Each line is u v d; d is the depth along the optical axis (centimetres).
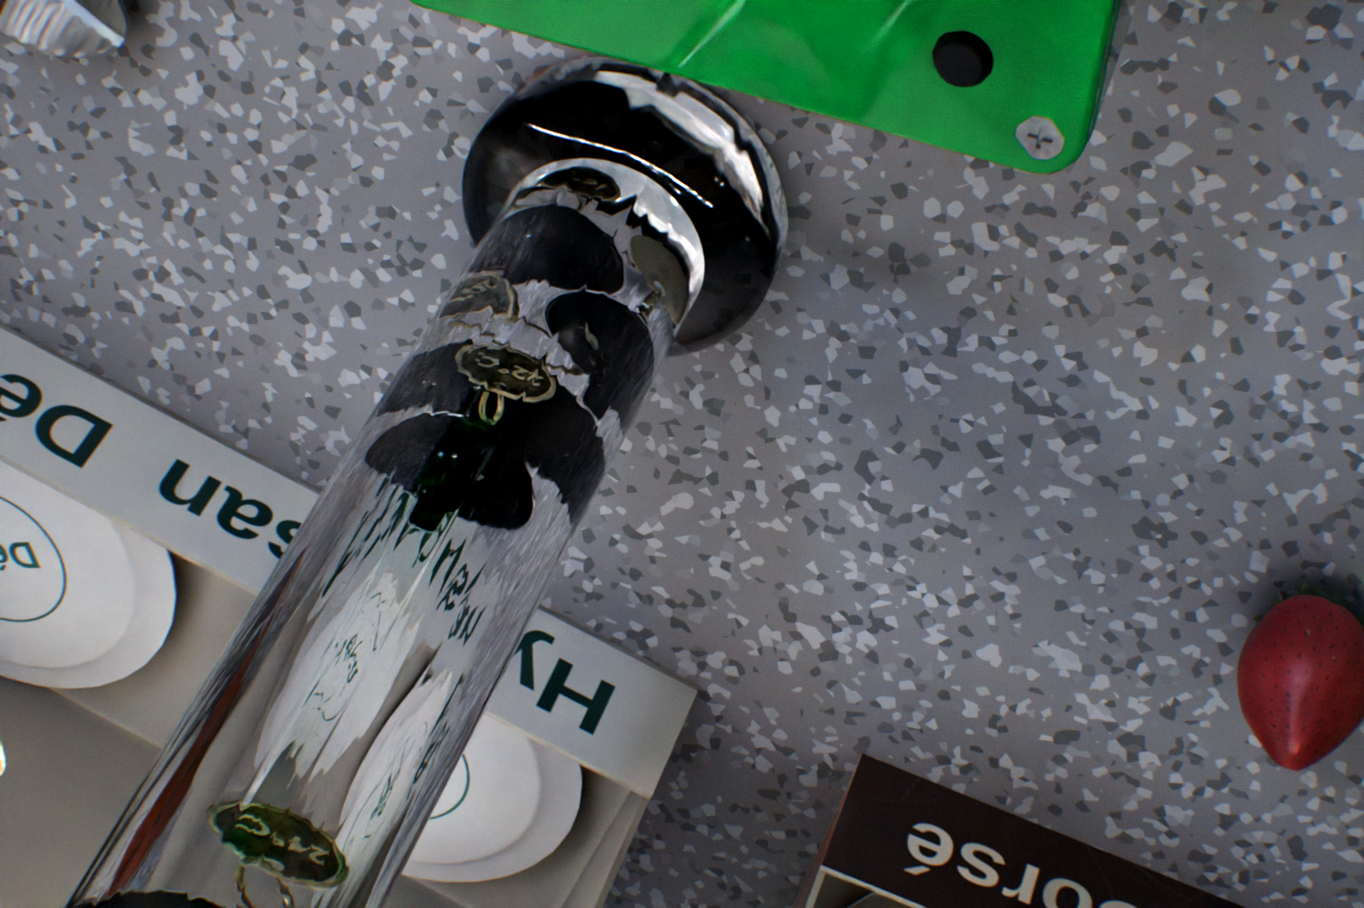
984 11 34.8
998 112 35.6
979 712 49.2
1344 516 44.6
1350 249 41.7
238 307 48.6
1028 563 47.0
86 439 49.3
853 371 45.7
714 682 50.6
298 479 50.5
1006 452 45.8
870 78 36.0
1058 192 42.6
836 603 48.7
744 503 47.9
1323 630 44.1
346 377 48.8
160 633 52.8
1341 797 48.0
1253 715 44.3
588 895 49.4
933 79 35.7
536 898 55.1
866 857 48.8
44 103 47.2
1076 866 49.9
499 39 43.9
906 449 46.3
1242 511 45.1
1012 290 43.9
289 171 46.5
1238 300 42.8
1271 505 44.9
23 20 45.1
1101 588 46.8
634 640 50.5
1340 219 41.5
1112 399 44.6
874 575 48.1
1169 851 49.9
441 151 45.4
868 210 43.8
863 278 44.6
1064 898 49.2
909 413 45.9
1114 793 49.4
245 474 50.1
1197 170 41.7
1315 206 41.5
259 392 49.6
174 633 53.7
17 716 54.9
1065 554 46.6
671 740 49.6
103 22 45.0
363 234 46.9
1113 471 45.4
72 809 54.0
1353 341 42.6
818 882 48.3
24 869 52.6
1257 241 42.1
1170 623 46.8
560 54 43.7
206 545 48.7
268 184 46.8
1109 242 42.9
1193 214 42.2
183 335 49.3
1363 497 44.3
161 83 46.2
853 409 46.1
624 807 51.9
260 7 44.8
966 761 50.0
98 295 49.4
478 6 37.3
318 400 49.3
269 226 47.3
